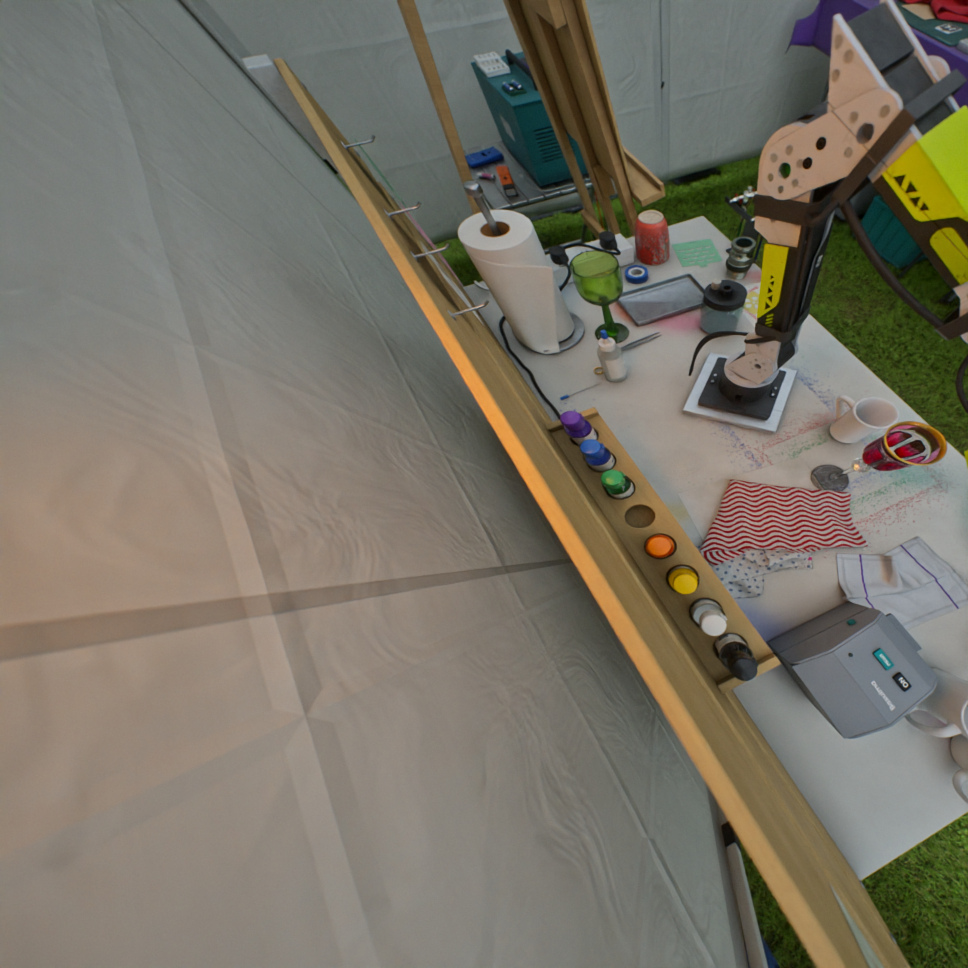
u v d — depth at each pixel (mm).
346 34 1052
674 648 269
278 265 502
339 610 259
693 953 374
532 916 245
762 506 569
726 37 1422
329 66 1093
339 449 372
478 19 1126
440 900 204
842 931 183
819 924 154
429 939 189
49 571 152
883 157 227
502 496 746
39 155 273
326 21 1018
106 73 421
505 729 335
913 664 416
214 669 179
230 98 786
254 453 278
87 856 122
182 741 156
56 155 286
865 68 202
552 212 1916
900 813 447
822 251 354
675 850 473
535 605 561
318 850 173
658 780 560
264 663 200
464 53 1181
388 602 304
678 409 650
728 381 573
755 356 489
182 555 196
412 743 247
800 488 578
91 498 178
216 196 469
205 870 141
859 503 589
